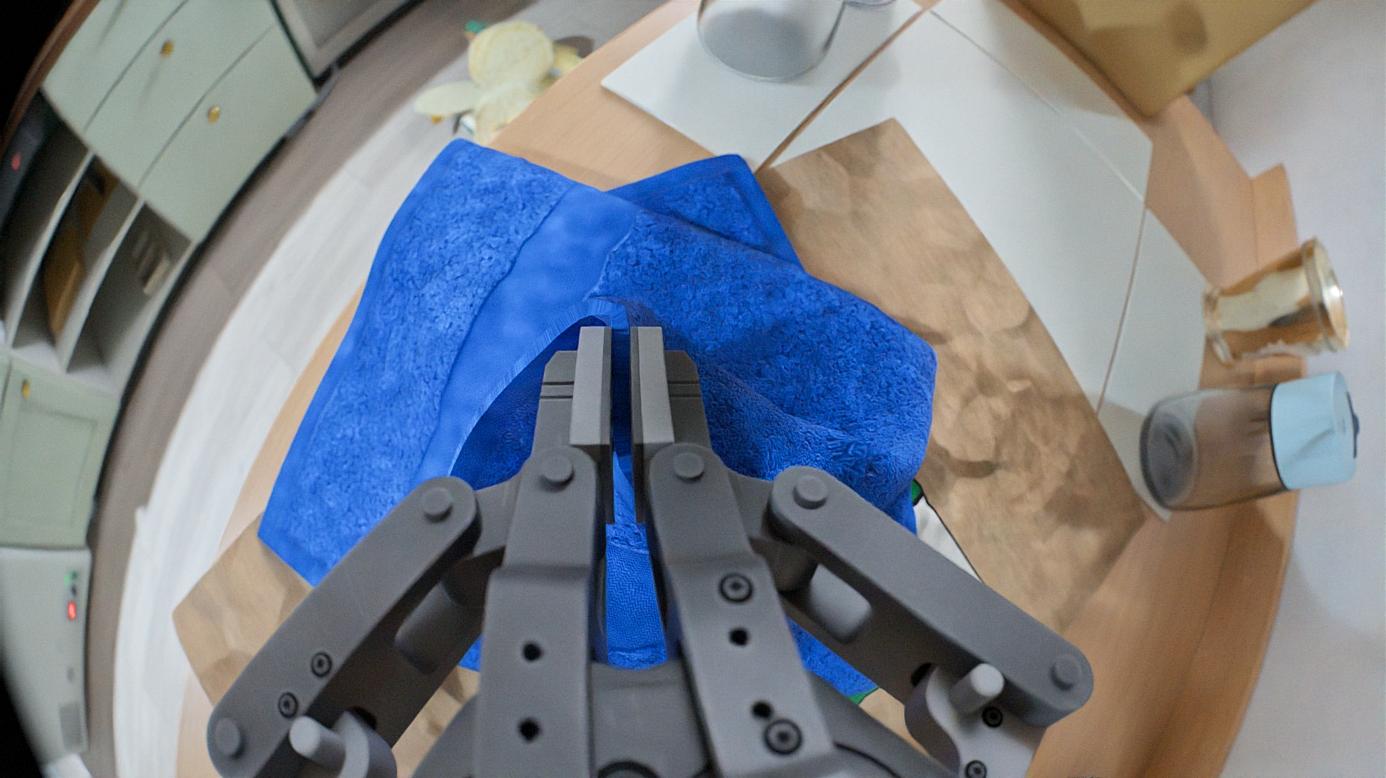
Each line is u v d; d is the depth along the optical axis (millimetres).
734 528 73
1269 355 269
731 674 52
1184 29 252
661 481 76
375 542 55
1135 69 309
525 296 151
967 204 242
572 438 80
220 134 547
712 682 51
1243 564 256
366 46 937
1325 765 128
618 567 127
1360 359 233
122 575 460
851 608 88
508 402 124
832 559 74
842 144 223
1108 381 255
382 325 147
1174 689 243
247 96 566
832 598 89
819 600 88
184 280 672
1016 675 62
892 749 54
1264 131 431
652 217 174
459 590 66
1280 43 430
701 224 191
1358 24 257
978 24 284
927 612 68
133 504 529
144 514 547
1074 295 255
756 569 63
